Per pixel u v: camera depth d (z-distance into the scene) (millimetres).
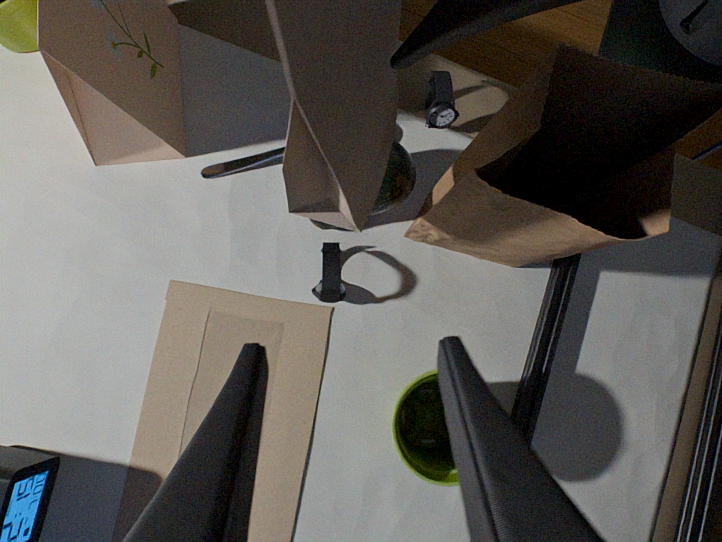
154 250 518
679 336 548
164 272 514
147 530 78
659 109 314
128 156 521
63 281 504
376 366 515
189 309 508
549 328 517
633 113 324
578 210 388
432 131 567
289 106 557
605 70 292
